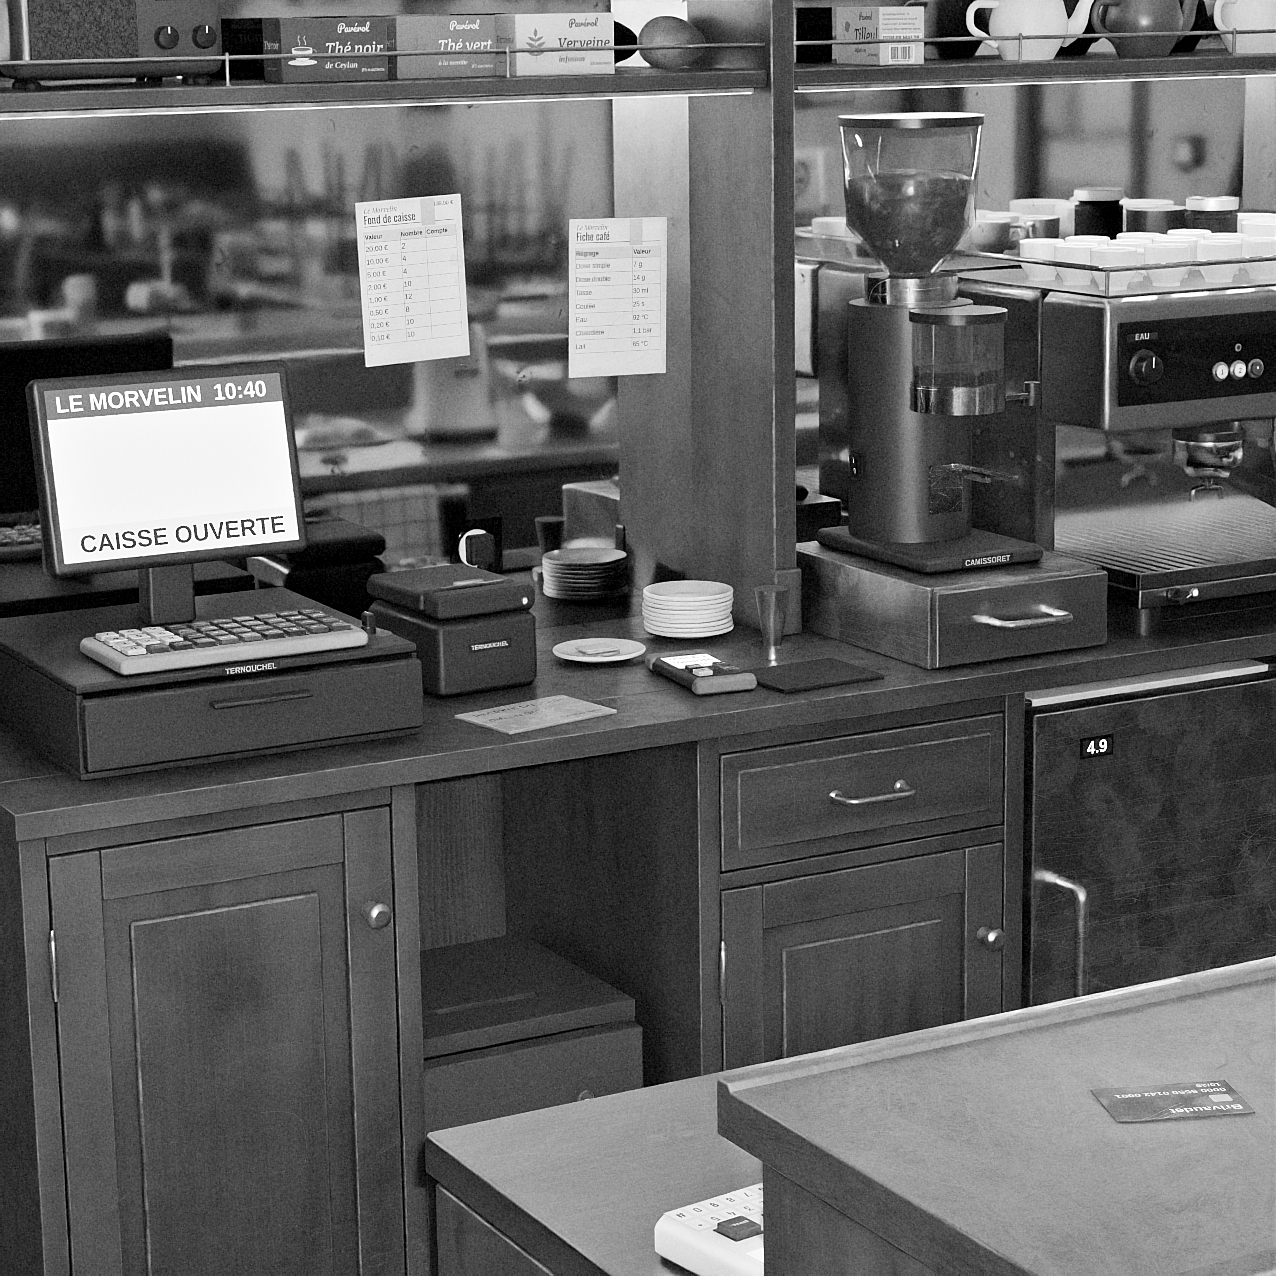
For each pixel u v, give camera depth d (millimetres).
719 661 3790
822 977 3777
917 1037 1937
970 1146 1765
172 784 3315
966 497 4010
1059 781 3887
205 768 3382
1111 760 3922
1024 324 4084
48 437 3489
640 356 4097
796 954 3752
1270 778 4059
